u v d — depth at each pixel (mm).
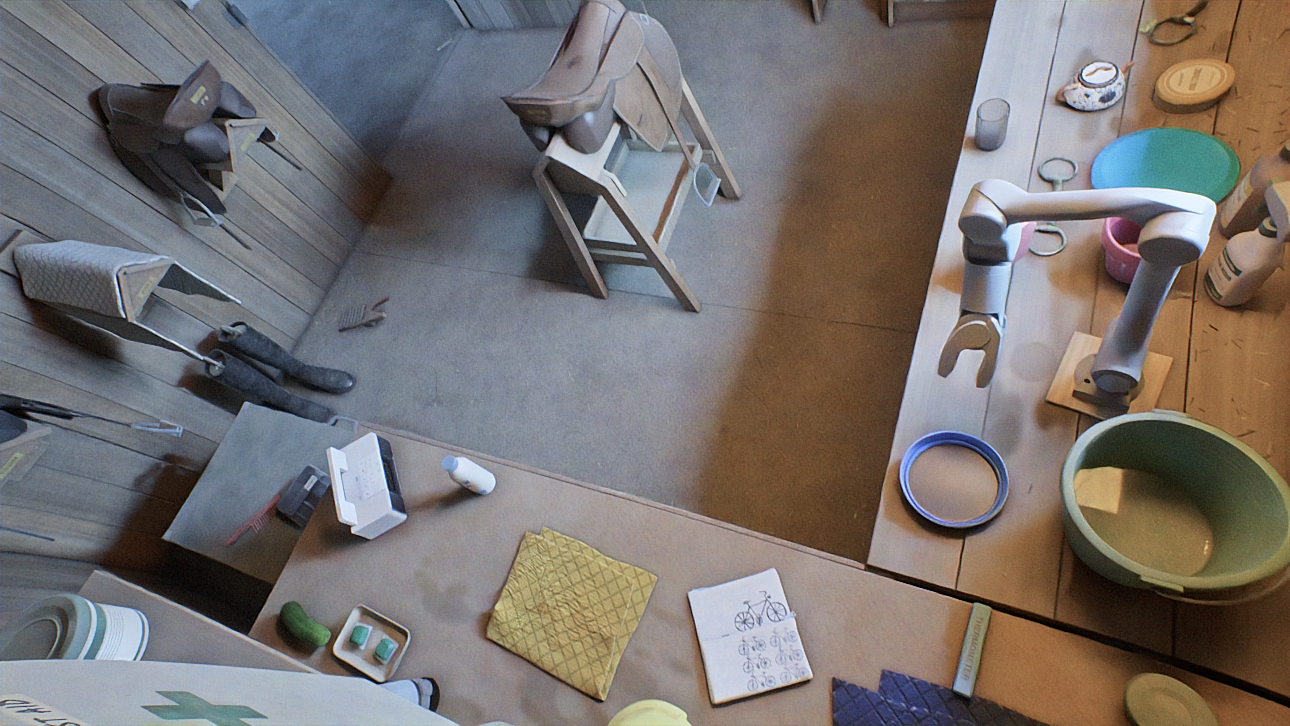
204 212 2730
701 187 3050
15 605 1923
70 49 2494
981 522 1249
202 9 2813
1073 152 1555
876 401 2369
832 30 3219
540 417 2774
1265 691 1095
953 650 1205
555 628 1429
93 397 2698
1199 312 1326
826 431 2376
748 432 2463
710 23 3510
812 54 3192
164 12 2705
